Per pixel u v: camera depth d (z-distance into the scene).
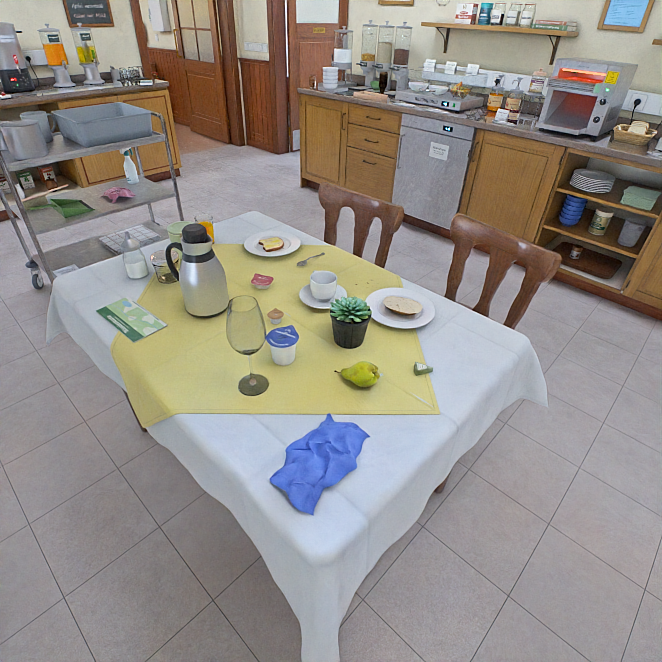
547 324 2.439
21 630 1.164
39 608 1.212
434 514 1.495
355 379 0.925
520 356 1.067
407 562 1.360
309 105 3.629
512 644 1.178
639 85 2.490
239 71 4.894
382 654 1.155
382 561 1.361
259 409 0.891
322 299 1.187
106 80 3.820
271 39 4.353
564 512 1.508
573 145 2.352
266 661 1.135
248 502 0.757
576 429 1.819
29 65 3.428
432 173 3.063
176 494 1.528
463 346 1.079
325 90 3.518
